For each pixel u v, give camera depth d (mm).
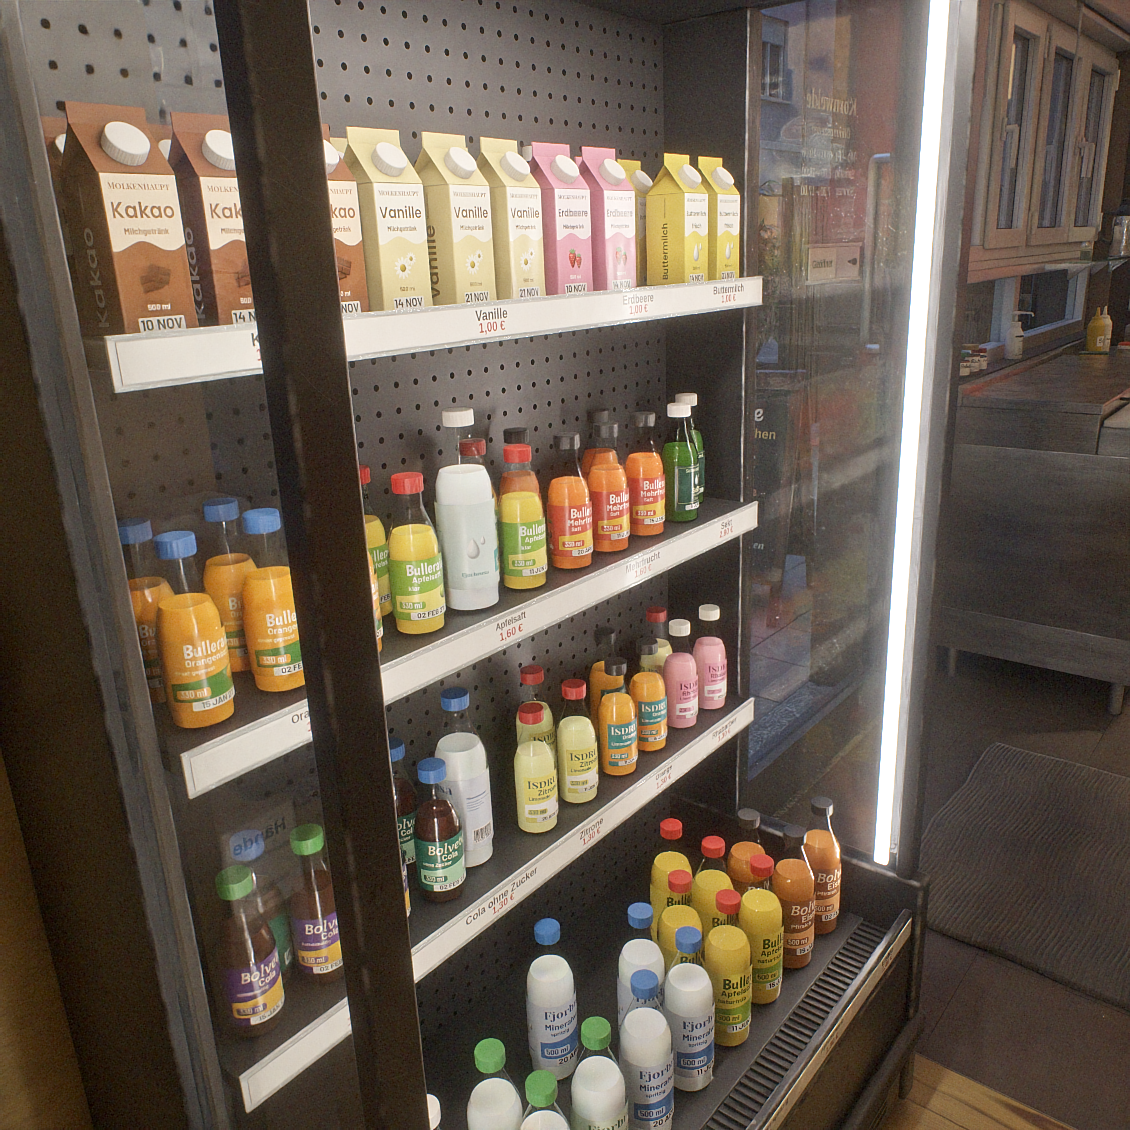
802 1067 1227
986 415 2904
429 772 1077
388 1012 620
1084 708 2982
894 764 1450
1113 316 4474
